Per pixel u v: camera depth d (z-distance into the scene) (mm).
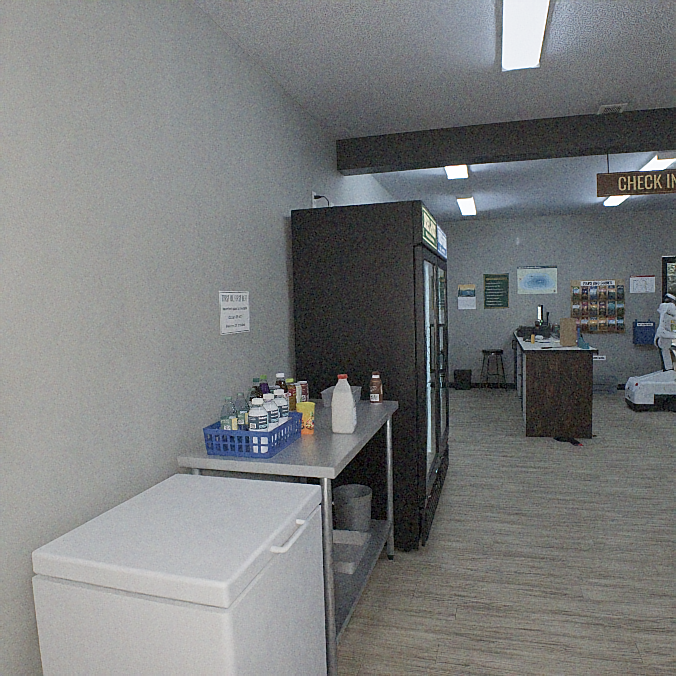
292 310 3222
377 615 2403
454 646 2155
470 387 8477
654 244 7771
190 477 1847
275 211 2981
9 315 1316
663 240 7731
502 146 3799
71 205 1521
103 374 1649
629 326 7945
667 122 3482
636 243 7841
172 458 2003
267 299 2869
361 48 2626
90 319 1596
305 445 2054
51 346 1449
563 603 2430
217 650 1137
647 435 5344
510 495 3855
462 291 8613
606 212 7924
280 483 1767
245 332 2612
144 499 1637
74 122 1526
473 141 3853
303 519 1517
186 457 1927
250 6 2207
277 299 3001
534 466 4506
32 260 1386
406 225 2890
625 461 4528
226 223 2432
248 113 2652
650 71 2900
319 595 1710
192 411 2143
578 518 3391
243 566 1205
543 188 6129
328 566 1830
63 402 1488
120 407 1724
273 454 1914
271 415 2016
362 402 2913
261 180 2802
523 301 8362
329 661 1852
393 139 4016
